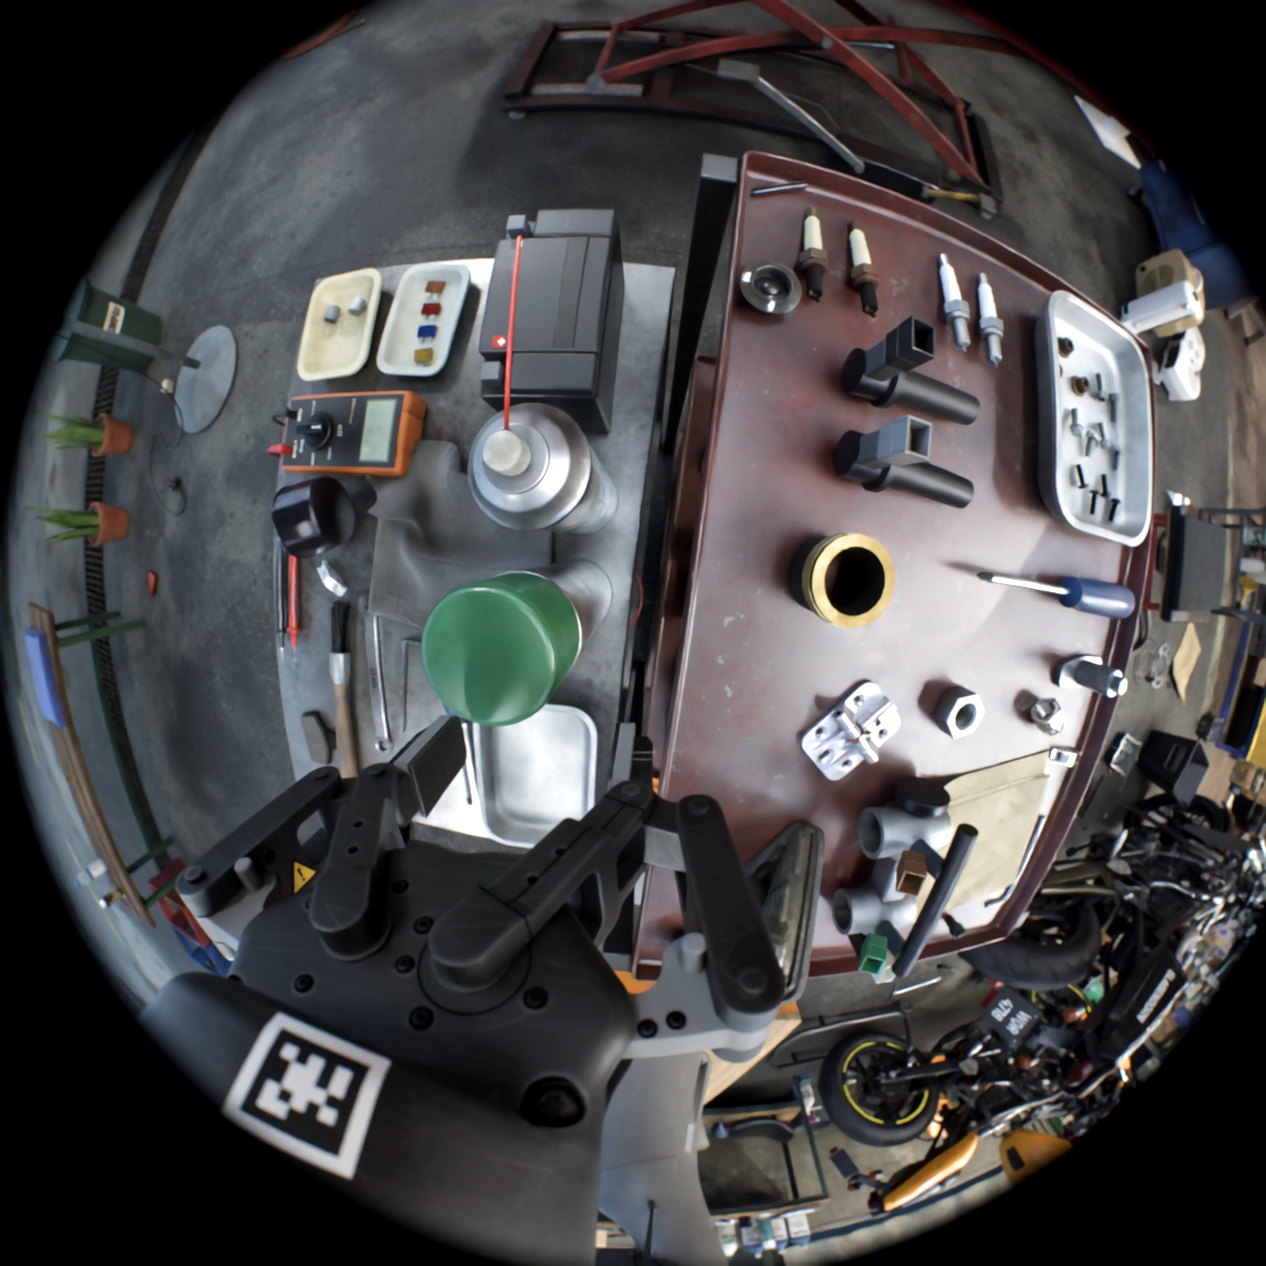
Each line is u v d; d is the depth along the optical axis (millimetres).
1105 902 808
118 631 844
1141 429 197
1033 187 820
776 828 256
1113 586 215
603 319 241
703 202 199
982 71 690
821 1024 1324
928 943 289
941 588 233
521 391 244
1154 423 201
